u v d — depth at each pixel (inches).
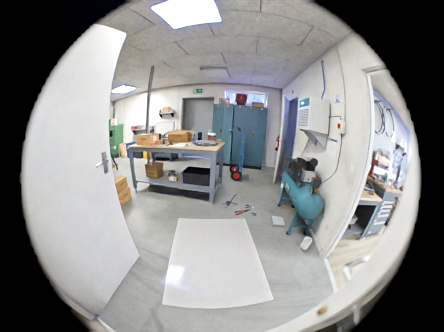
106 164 29.75
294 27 26.74
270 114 154.90
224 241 59.85
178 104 167.57
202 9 22.22
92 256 22.13
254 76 114.70
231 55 73.72
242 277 42.13
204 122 181.58
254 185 120.56
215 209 84.51
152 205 82.12
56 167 13.27
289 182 73.71
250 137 150.50
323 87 51.12
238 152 158.69
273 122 157.79
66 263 11.80
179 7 18.67
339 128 41.18
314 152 71.34
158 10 17.22
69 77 8.75
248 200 96.45
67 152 16.11
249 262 48.81
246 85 146.41
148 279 36.75
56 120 10.52
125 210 72.76
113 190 33.60
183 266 45.19
